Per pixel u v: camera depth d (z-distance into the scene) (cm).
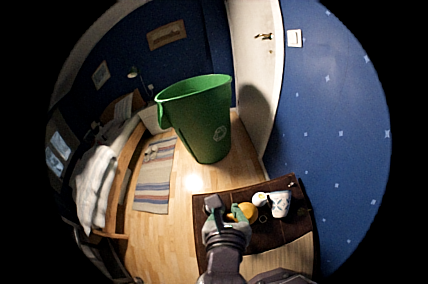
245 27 41.7
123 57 67.8
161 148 134.3
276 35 23.0
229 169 100.1
